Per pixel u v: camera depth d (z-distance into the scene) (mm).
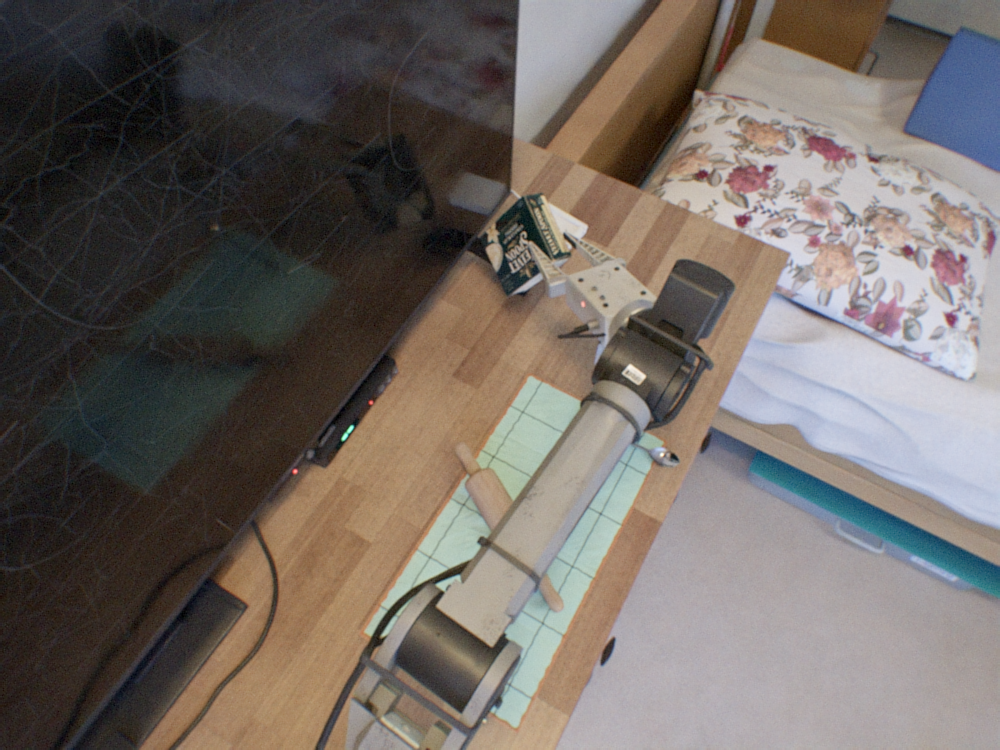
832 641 1791
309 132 593
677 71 1842
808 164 1394
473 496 873
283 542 867
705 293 617
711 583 1854
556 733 772
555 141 1411
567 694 792
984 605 1850
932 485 1463
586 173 1203
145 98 439
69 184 419
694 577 1861
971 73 1676
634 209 1165
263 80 520
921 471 1445
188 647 796
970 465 1373
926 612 1836
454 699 490
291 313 691
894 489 1591
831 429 1481
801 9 2273
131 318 509
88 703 682
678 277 623
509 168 1029
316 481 908
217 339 607
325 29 554
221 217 545
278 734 762
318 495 899
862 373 1382
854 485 1654
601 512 899
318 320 742
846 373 1394
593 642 820
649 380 595
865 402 1402
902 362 1379
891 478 1502
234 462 720
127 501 597
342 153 648
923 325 1316
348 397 889
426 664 493
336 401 866
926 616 1831
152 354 545
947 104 1682
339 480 910
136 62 422
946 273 1325
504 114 928
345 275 750
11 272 411
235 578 843
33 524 515
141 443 580
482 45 792
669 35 1598
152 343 540
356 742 485
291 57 535
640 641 1775
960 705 1726
